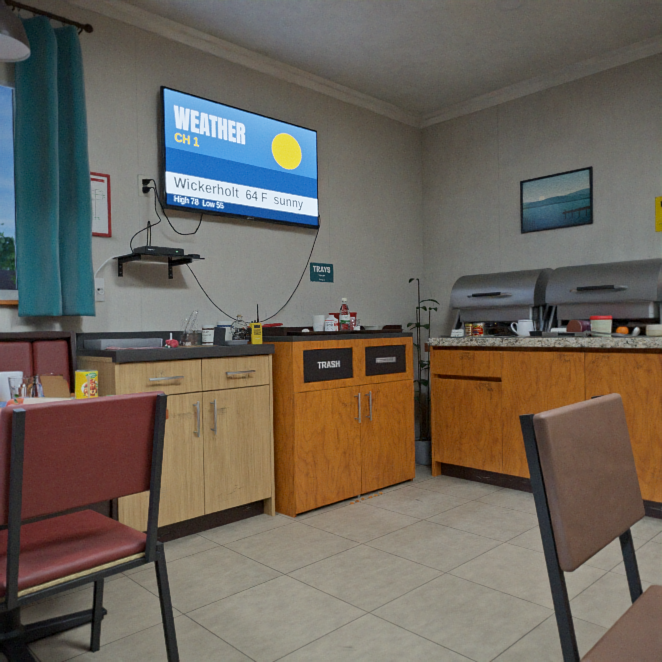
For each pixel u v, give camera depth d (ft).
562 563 3.136
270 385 10.177
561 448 3.264
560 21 10.628
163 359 8.719
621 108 11.846
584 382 10.283
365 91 13.621
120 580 7.692
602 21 10.658
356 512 10.313
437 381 12.537
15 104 8.958
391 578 7.590
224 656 5.857
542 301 11.815
